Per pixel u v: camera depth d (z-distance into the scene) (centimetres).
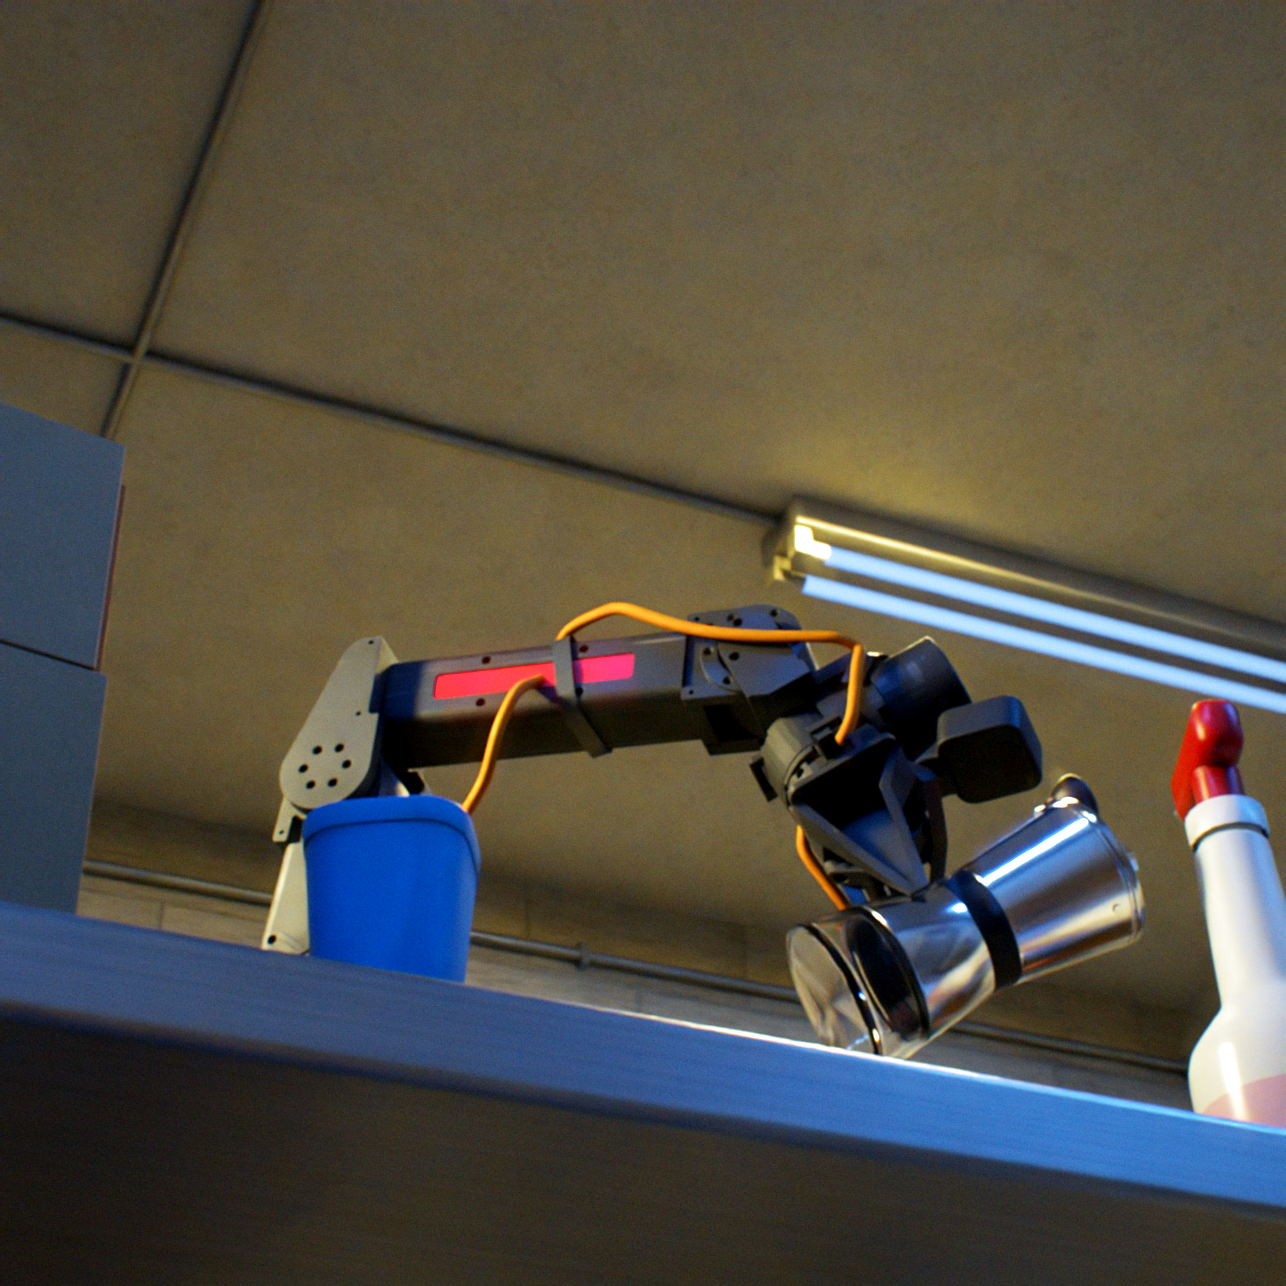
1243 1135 85.8
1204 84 262.9
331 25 251.9
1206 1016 436.0
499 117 262.7
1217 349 296.6
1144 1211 83.2
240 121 261.7
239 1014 71.9
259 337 288.3
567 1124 76.0
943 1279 87.4
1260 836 110.0
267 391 293.2
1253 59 260.4
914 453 309.8
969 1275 87.2
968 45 257.3
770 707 128.3
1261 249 283.2
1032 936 108.9
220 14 250.2
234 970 72.8
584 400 299.4
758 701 127.1
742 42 255.8
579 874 389.1
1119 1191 82.2
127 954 71.6
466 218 274.3
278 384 294.9
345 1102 74.2
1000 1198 81.9
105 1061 71.4
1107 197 275.6
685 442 306.4
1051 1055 414.8
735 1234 83.4
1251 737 365.2
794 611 335.5
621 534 320.6
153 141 263.4
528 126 263.8
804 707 127.1
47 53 253.3
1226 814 110.4
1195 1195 83.3
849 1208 82.0
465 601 330.8
